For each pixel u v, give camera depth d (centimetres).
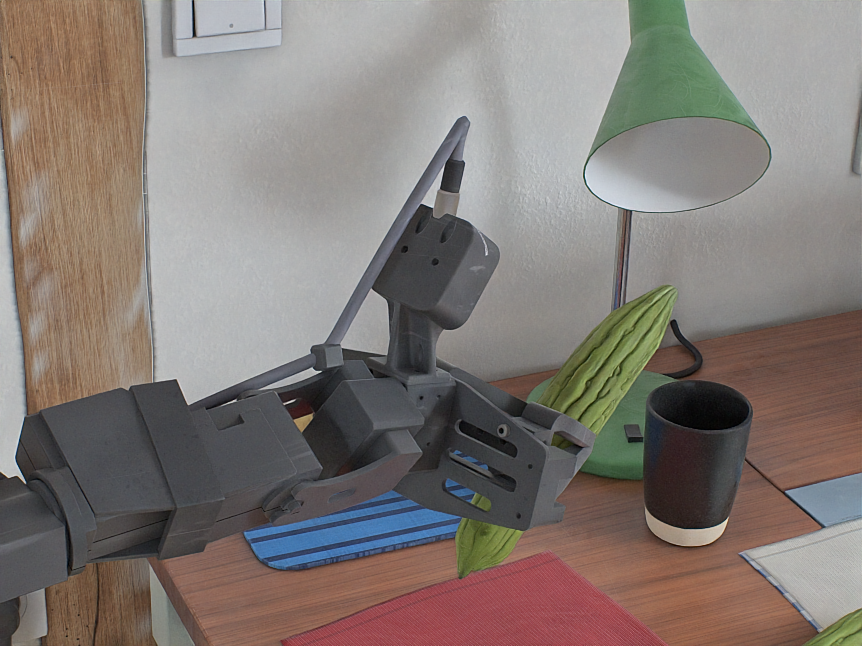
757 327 165.1
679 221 155.7
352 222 141.5
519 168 146.1
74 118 127.3
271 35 130.5
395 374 82.3
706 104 119.4
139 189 132.1
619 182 128.9
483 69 140.6
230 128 133.4
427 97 139.5
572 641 118.7
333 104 136.2
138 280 135.0
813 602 123.4
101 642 147.8
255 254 139.0
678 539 128.7
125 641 148.9
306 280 142.0
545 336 154.8
